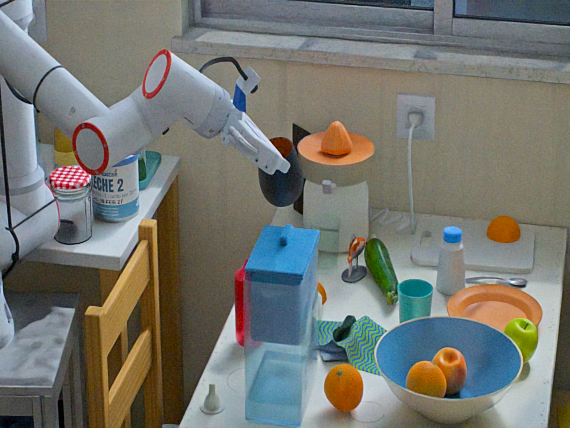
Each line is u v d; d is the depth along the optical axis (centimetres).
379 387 295.7
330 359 302.9
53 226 317.0
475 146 349.6
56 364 302.3
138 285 318.0
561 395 350.2
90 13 358.4
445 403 275.5
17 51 279.5
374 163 355.9
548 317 317.5
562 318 358.8
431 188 355.0
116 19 357.5
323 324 310.6
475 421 286.1
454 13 348.0
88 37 360.5
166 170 355.3
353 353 302.7
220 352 306.4
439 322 298.7
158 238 364.8
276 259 280.0
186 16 358.7
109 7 356.9
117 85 362.9
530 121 345.0
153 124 279.8
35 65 278.4
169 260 366.0
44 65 278.5
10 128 305.0
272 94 355.6
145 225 322.7
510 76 340.5
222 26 359.2
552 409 345.5
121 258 322.1
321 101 353.7
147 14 355.6
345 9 355.4
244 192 365.1
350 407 286.5
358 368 301.1
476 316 316.9
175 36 355.6
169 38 356.4
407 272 333.5
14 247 307.7
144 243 322.0
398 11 353.0
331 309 320.4
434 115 348.1
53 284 384.0
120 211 332.8
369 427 284.6
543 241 345.2
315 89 353.0
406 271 333.8
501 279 328.7
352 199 336.7
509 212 353.0
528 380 297.7
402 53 346.4
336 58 347.4
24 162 308.3
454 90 346.3
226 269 372.7
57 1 359.1
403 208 358.1
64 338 310.4
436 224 349.2
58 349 307.0
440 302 322.7
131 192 333.1
